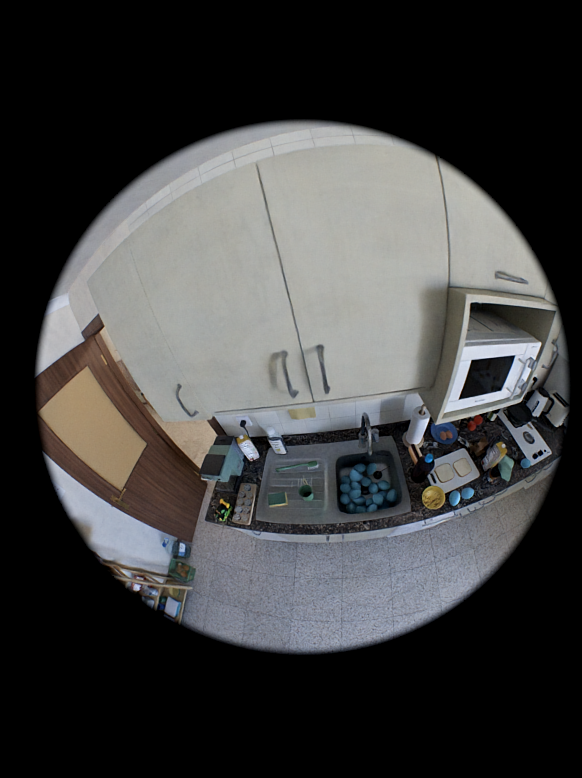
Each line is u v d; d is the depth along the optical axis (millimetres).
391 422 1101
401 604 674
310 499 852
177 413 670
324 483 936
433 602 587
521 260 217
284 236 310
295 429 1177
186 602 789
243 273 362
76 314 667
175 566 1066
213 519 825
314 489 919
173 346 482
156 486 1220
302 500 876
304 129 250
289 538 1107
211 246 317
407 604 657
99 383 865
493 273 274
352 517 743
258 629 657
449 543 932
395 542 1131
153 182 290
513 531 680
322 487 920
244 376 537
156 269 336
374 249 313
